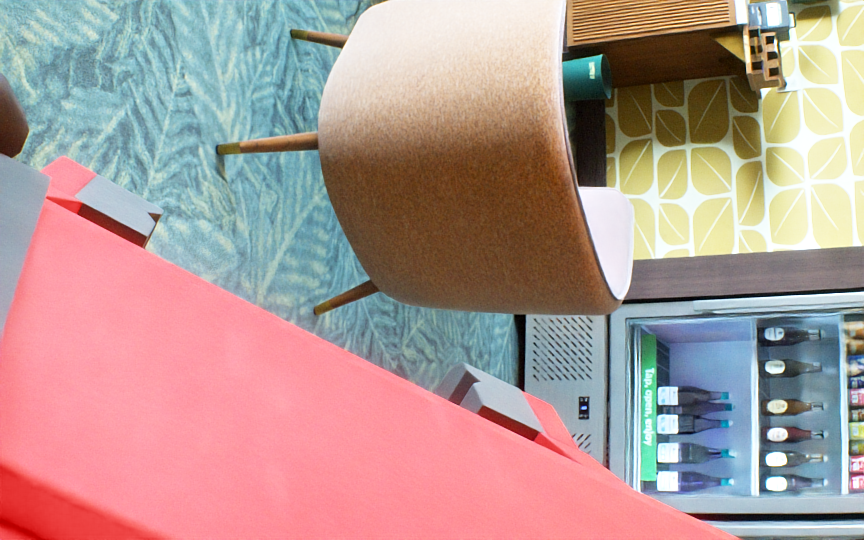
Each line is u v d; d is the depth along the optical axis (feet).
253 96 6.937
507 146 5.542
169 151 6.027
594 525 0.219
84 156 5.315
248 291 6.752
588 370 11.229
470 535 0.179
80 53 5.305
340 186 6.198
